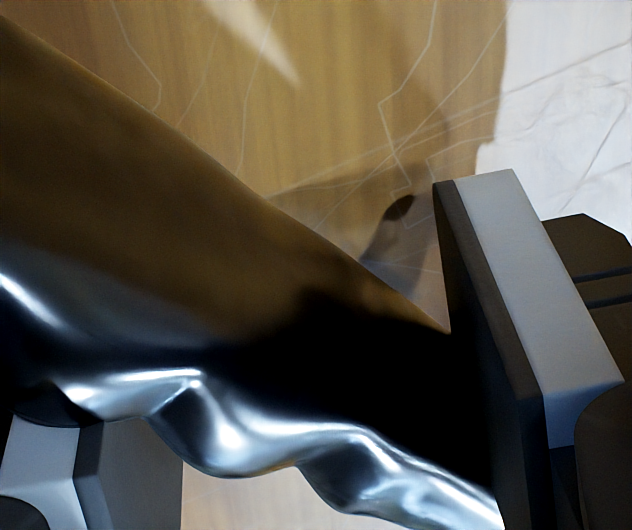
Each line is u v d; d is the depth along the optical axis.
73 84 0.094
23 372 0.081
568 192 0.120
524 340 0.085
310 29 0.105
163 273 0.087
